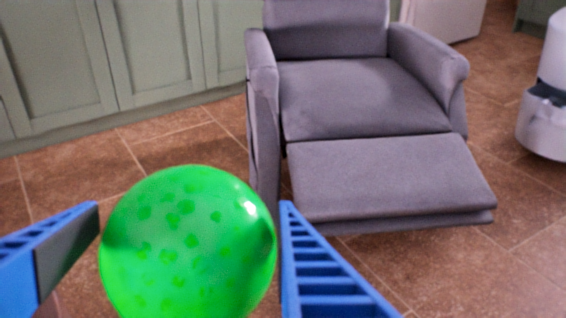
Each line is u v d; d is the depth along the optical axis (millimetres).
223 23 2039
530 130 1722
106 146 1936
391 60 1685
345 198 1059
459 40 2817
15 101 1731
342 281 109
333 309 99
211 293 159
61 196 1663
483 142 1944
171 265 156
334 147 1183
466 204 1058
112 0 1742
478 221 1088
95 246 1456
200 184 172
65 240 151
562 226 1518
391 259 1403
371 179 1102
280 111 1328
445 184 1094
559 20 1619
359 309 99
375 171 1122
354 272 114
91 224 173
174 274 156
